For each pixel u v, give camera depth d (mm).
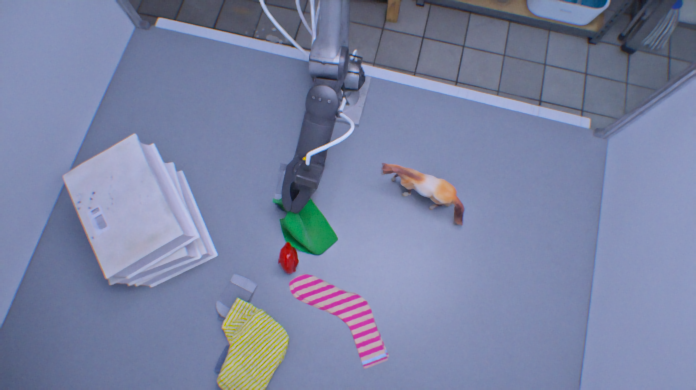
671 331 744
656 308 797
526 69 2086
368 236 1066
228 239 1059
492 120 1152
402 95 1167
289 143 1126
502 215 1085
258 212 1078
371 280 1039
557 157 1128
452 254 1058
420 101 1164
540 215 1087
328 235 1057
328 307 1016
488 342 1006
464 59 2095
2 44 827
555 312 1025
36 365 976
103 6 1068
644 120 991
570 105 2040
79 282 1026
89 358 982
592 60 2106
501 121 1152
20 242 994
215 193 1088
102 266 830
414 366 990
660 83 2080
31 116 938
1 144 881
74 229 1059
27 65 895
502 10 2078
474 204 1091
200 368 981
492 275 1046
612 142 1115
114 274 826
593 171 1120
